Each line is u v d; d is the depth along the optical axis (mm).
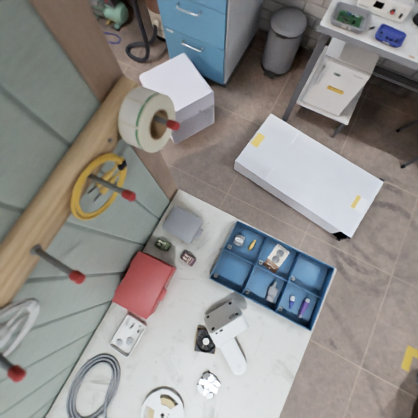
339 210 1556
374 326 1517
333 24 1066
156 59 1998
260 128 1697
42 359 529
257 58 1997
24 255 291
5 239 283
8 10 195
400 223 1669
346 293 1563
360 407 1415
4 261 278
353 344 1493
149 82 1531
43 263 381
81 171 314
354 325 1519
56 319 504
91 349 726
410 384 1442
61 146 306
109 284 685
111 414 687
